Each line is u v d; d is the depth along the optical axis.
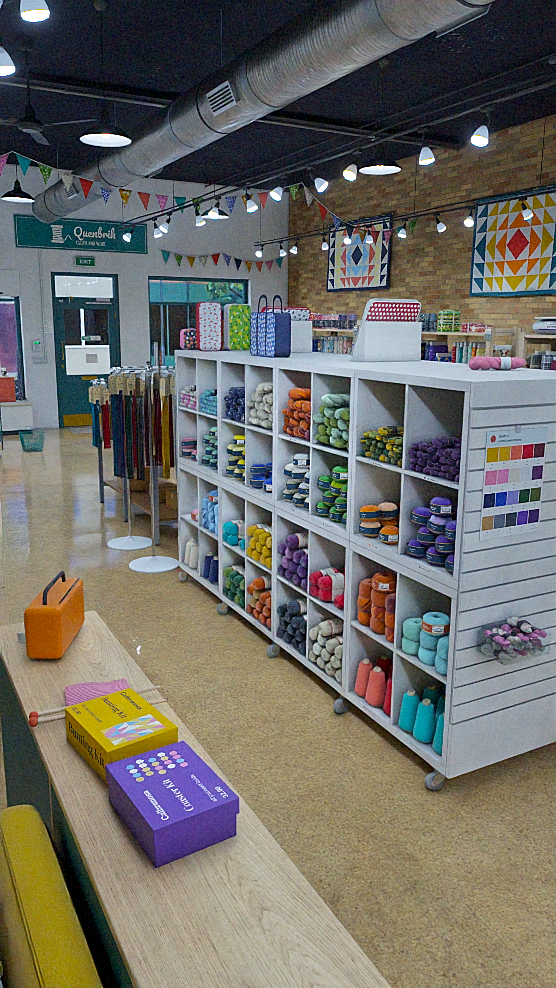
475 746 2.988
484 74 7.363
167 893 1.240
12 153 11.103
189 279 13.741
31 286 12.372
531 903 2.456
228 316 4.942
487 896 2.485
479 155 9.834
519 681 3.036
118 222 12.807
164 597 5.133
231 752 3.299
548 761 3.255
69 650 2.145
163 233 13.223
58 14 6.015
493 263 9.745
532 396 2.759
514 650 2.840
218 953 1.123
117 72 7.414
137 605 4.985
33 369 12.643
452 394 3.061
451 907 2.436
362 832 2.790
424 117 8.930
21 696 1.882
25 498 7.918
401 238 11.399
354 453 3.319
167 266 13.371
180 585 5.369
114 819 1.422
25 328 12.456
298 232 14.025
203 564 5.129
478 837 2.769
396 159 11.249
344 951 1.129
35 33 6.421
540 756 3.292
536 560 2.942
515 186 9.352
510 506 2.813
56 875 1.399
